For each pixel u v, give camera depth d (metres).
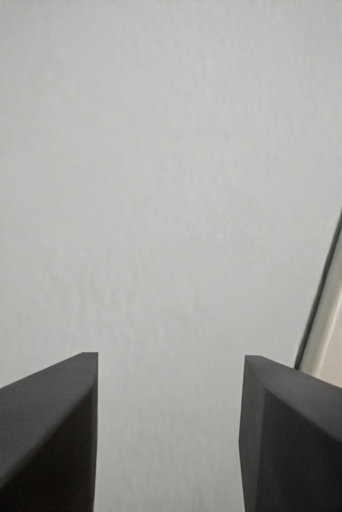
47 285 0.168
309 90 0.225
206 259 0.204
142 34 0.177
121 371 0.188
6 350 0.163
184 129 0.191
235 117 0.204
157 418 0.199
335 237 0.246
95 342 0.180
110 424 0.188
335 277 0.243
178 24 0.185
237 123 0.205
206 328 0.208
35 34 0.157
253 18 0.203
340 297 0.242
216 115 0.199
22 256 0.162
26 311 0.165
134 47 0.176
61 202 0.168
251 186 0.213
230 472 0.225
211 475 0.219
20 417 0.073
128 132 0.178
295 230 0.230
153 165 0.185
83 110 0.168
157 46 0.181
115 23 0.171
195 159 0.195
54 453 0.073
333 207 0.243
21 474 0.063
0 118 0.154
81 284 0.175
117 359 0.186
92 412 0.087
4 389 0.083
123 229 0.181
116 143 0.176
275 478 0.084
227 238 0.209
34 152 0.161
